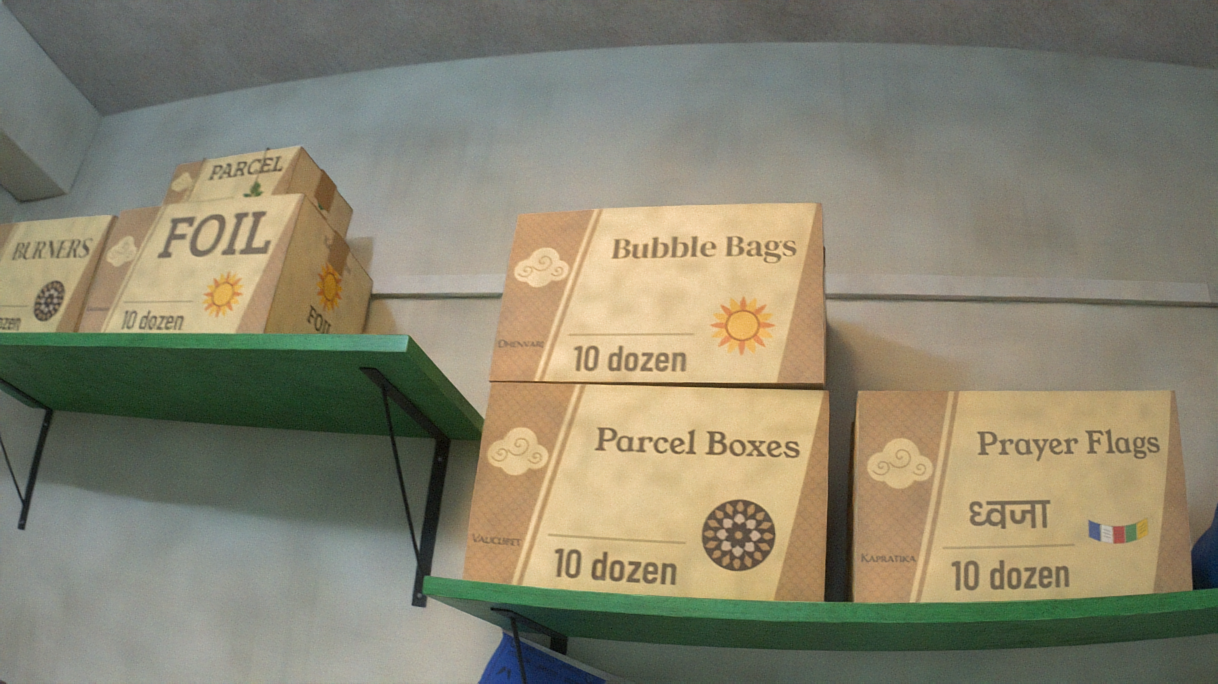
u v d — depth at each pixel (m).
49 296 1.129
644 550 0.837
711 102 1.396
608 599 0.803
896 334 1.176
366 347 0.951
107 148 1.656
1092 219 1.197
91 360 1.088
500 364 0.955
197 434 1.297
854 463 0.897
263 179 1.174
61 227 1.187
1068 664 0.949
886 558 0.796
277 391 1.110
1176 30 1.221
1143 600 0.707
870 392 0.870
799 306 0.913
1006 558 0.771
